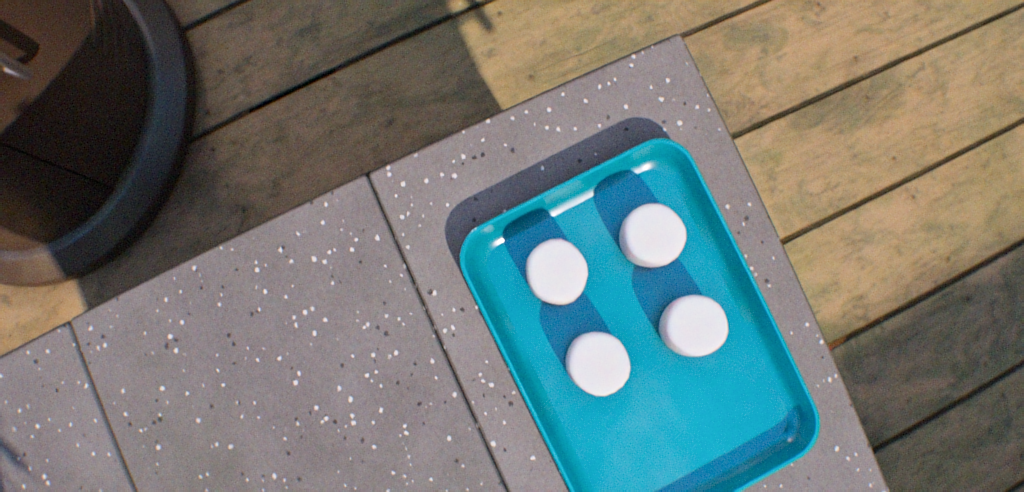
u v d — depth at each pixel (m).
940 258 1.128
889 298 1.123
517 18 1.156
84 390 0.499
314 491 0.494
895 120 1.143
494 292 0.500
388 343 0.501
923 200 1.134
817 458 0.495
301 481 0.495
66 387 0.499
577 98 0.513
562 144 0.511
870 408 1.110
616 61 0.516
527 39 1.153
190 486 0.494
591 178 0.496
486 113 1.144
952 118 1.144
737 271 0.493
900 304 1.122
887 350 1.117
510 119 0.512
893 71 1.149
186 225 1.133
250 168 1.139
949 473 1.102
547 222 0.504
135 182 1.075
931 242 1.129
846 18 1.156
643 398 0.495
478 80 1.148
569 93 0.514
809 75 1.149
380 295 0.504
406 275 0.505
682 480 0.491
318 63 1.151
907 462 1.104
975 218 1.132
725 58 1.150
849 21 1.155
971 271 1.130
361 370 0.500
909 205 1.134
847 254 1.128
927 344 1.117
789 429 0.493
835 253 1.128
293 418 0.498
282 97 1.164
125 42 0.994
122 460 0.497
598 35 1.153
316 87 1.148
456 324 0.502
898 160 1.139
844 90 1.147
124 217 1.081
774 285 0.504
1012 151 1.140
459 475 0.495
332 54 1.152
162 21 1.105
